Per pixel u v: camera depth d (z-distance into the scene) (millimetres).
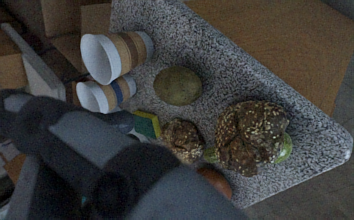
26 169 115
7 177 4795
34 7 2834
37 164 116
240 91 338
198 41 348
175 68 352
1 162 4305
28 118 102
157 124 520
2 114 112
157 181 71
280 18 579
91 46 388
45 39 3069
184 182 73
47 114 99
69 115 100
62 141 91
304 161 320
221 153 302
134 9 408
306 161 318
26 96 122
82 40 367
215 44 330
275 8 623
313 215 1444
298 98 302
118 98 476
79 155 85
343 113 1065
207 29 339
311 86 385
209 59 349
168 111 479
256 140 271
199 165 493
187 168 81
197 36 345
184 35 360
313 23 662
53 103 100
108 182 73
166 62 416
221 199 73
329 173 1246
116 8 440
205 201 69
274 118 278
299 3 768
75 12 1497
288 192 1493
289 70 395
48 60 3366
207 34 334
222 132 308
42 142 94
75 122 96
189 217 63
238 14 487
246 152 276
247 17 495
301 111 292
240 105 315
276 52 426
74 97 2418
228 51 323
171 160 83
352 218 1280
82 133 91
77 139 90
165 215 64
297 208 1504
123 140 91
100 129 94
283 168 349
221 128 312
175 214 64
